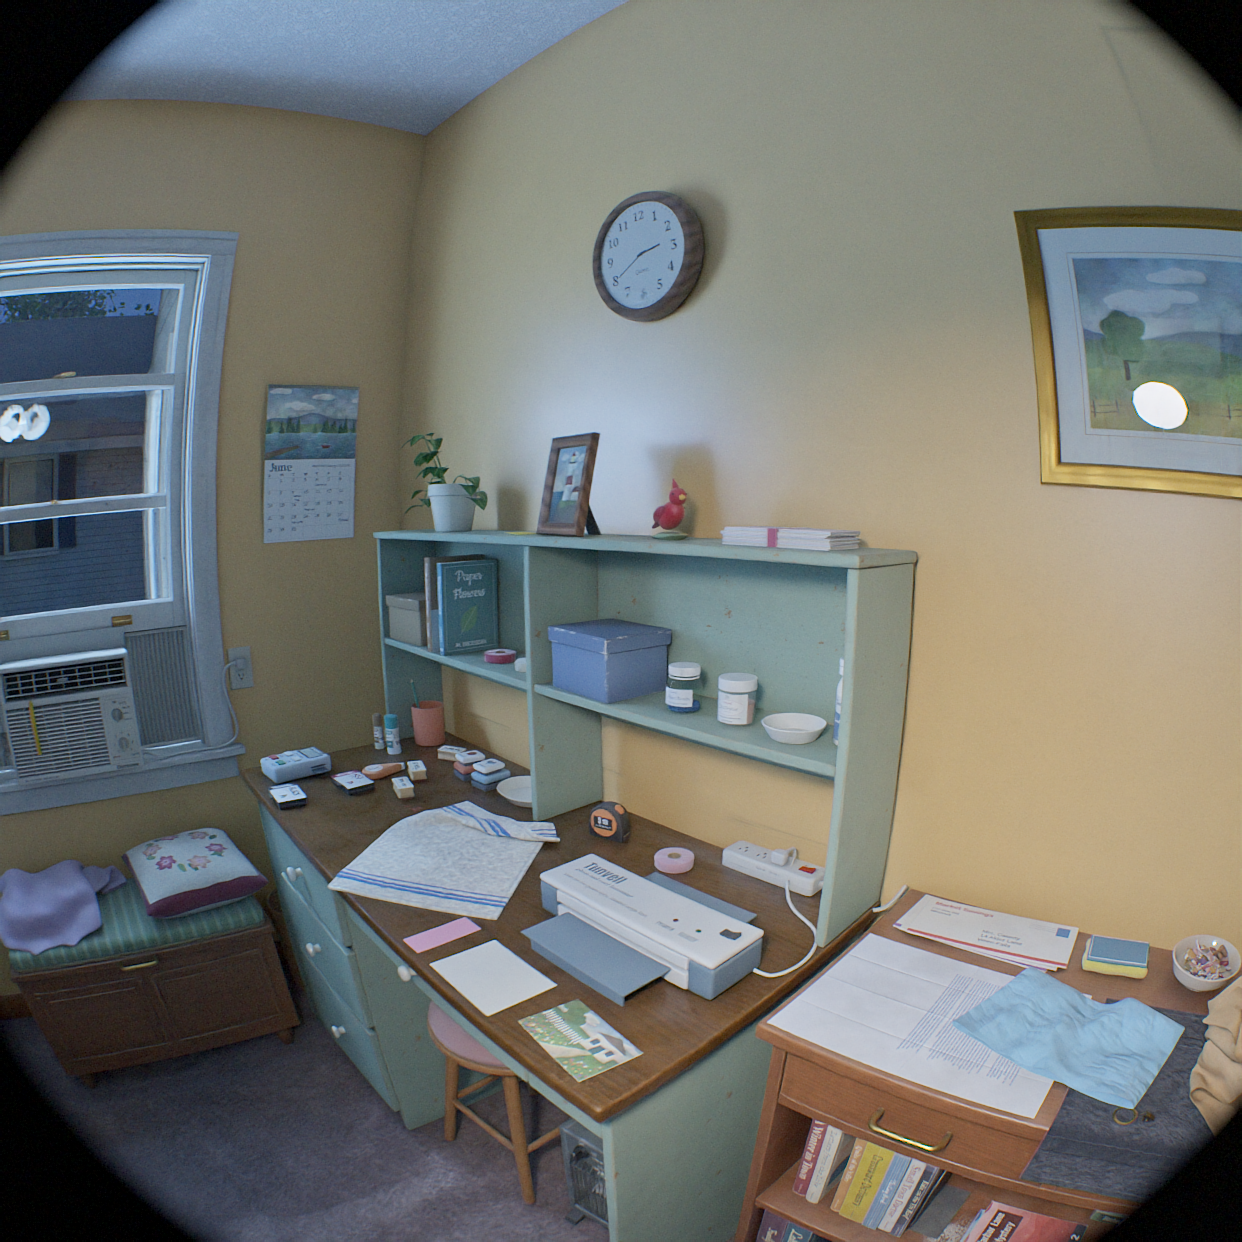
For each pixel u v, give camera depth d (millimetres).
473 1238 905
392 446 1981
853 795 881
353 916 1089
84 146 1056
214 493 1591
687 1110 732
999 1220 556
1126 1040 513
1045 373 774
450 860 1145
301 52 1208
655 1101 680
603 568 1368
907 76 823
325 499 1840
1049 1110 461
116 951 1083
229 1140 1010
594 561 1372
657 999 795
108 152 1124
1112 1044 518
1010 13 657
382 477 1971
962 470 901
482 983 810
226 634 1671
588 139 1335
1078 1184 386
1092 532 777
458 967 841
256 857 1753
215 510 1600
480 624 1587
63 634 1346
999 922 824
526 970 848
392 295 1898
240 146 1425
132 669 1524
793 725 1022
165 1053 1135
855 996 721
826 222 987
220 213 1447
